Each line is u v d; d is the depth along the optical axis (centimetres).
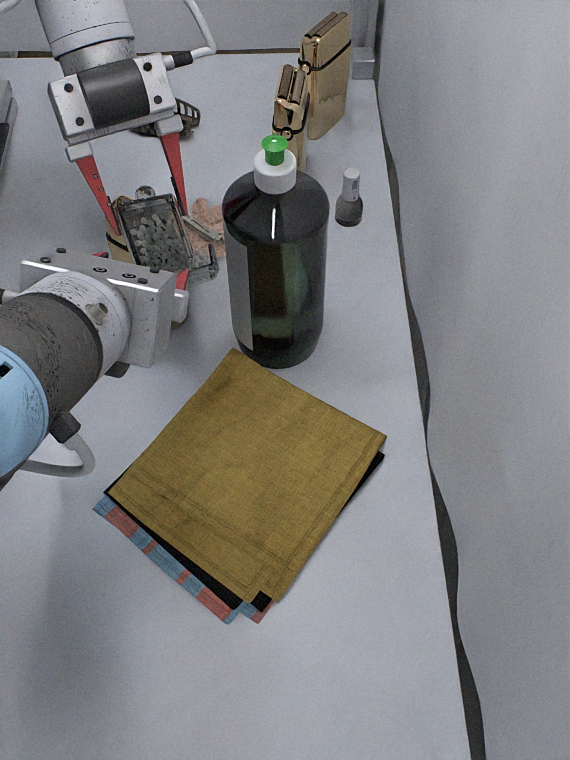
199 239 87.2
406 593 66.5
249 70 104.6
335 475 71.0
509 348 50.7
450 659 63.6
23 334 38.4
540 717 46.6
